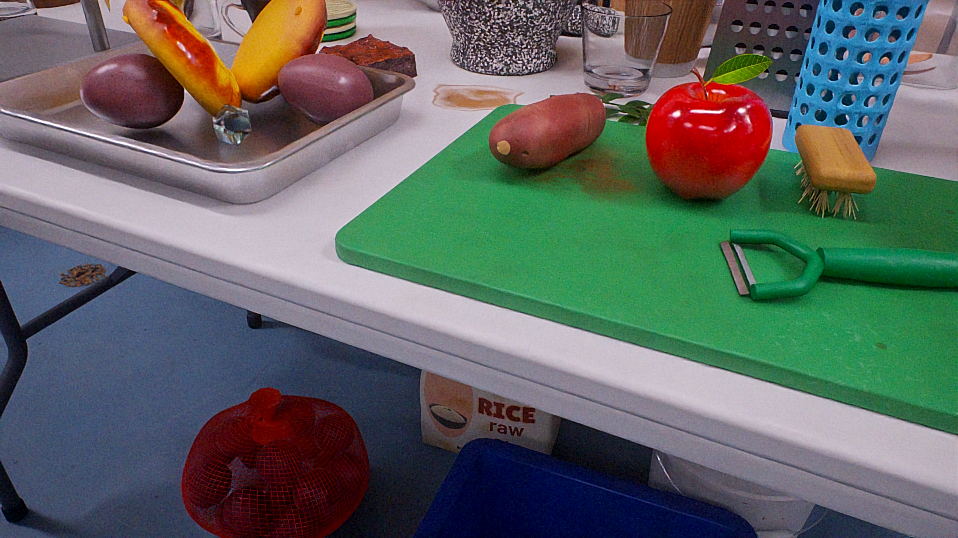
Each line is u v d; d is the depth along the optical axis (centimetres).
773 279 39.4
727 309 36.9
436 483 120.8
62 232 49.4
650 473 112.7
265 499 103.9
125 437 127.8
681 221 44.9
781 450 31.7
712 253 41.6
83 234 47.9
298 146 47.7
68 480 119.3
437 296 39.3
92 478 119.8
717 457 33.9
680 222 44.8
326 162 53.1
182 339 151.9
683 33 71.0
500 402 115.1
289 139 57.2
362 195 49.4
